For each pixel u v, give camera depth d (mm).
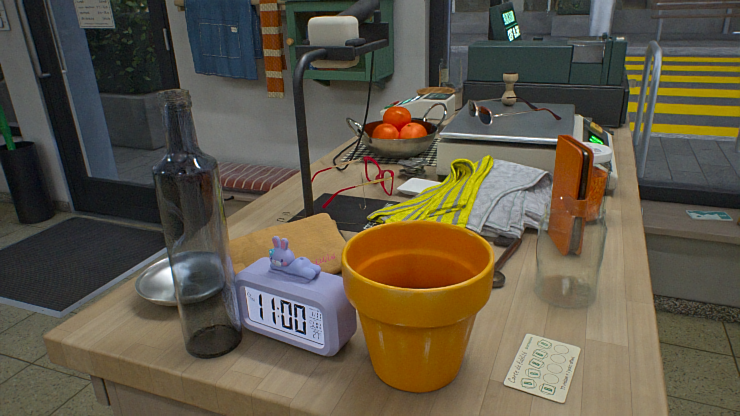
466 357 557
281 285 554
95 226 3162
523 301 650
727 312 2106
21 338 2174
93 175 3506
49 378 1944
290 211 930
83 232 3088
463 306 451
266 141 2638
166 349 586
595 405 490
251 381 534
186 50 2618
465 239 540
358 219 886
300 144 750
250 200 2300
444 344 477
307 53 734
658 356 550
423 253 567
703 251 2065
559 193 762
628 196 945
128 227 3133
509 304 645
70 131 3166
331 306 530
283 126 2569
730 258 2039
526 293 666
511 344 574
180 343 595
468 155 1006
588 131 1095
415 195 971
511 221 802
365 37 896
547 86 1378
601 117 1356
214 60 2396
